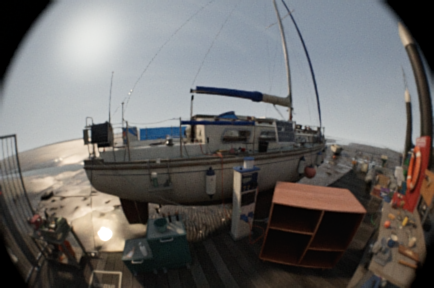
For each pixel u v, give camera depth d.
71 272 0.564
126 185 1.761
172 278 1.090
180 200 2.212
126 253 1.053
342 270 0.814
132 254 1.062
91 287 0.567
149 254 1.127
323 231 1.149
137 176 1.733
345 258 0.964
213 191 1.946
